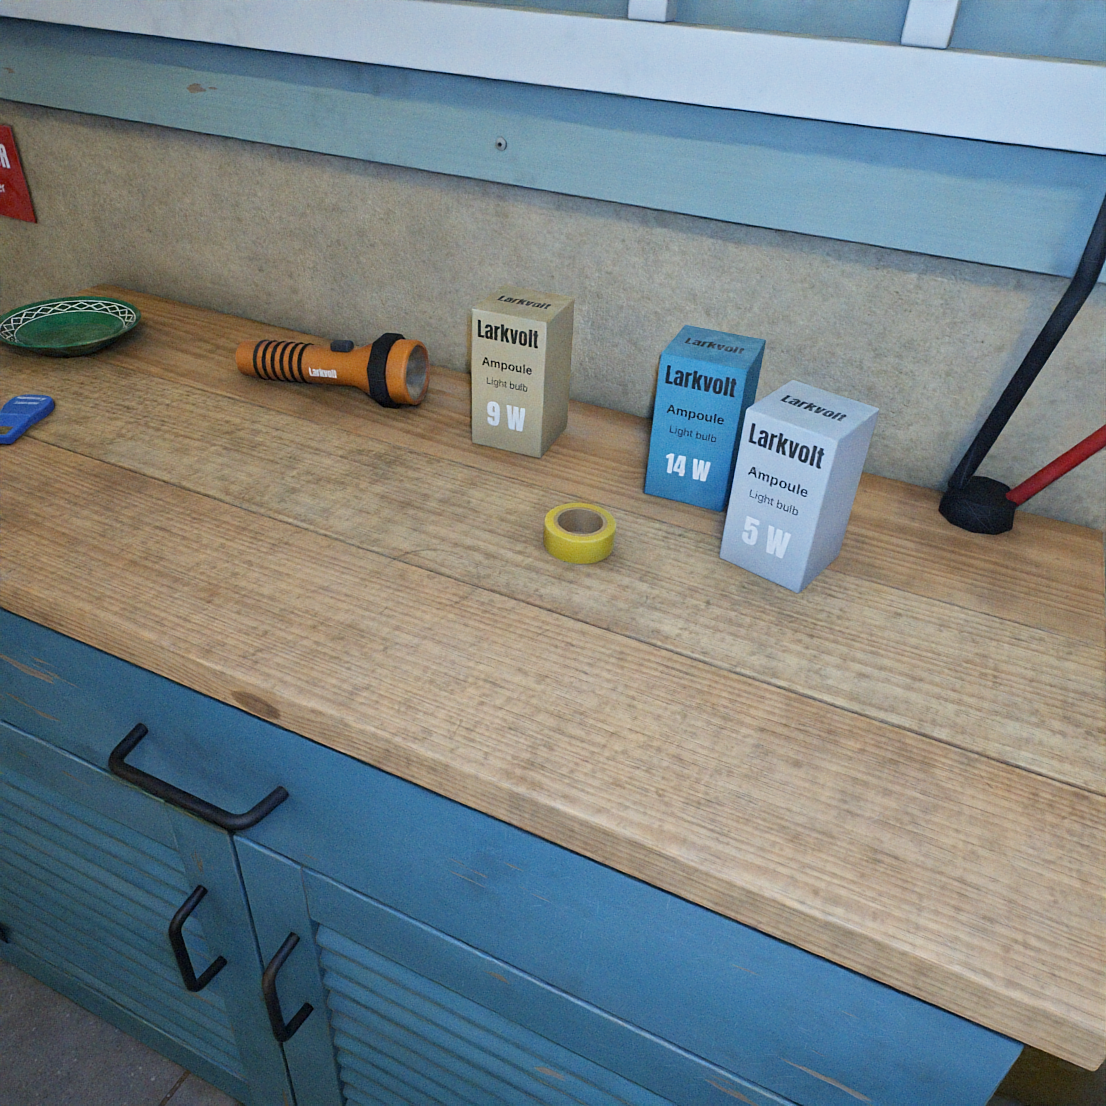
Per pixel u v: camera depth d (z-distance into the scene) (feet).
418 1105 2.528
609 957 1.735
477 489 2.309
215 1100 3.384
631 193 2.316
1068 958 1.325
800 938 1.410
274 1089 2.952
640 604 1.955
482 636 1.847
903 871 1.433
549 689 1.731
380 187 2.697
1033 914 1.381
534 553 2.092
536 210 2.523
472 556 2.072
